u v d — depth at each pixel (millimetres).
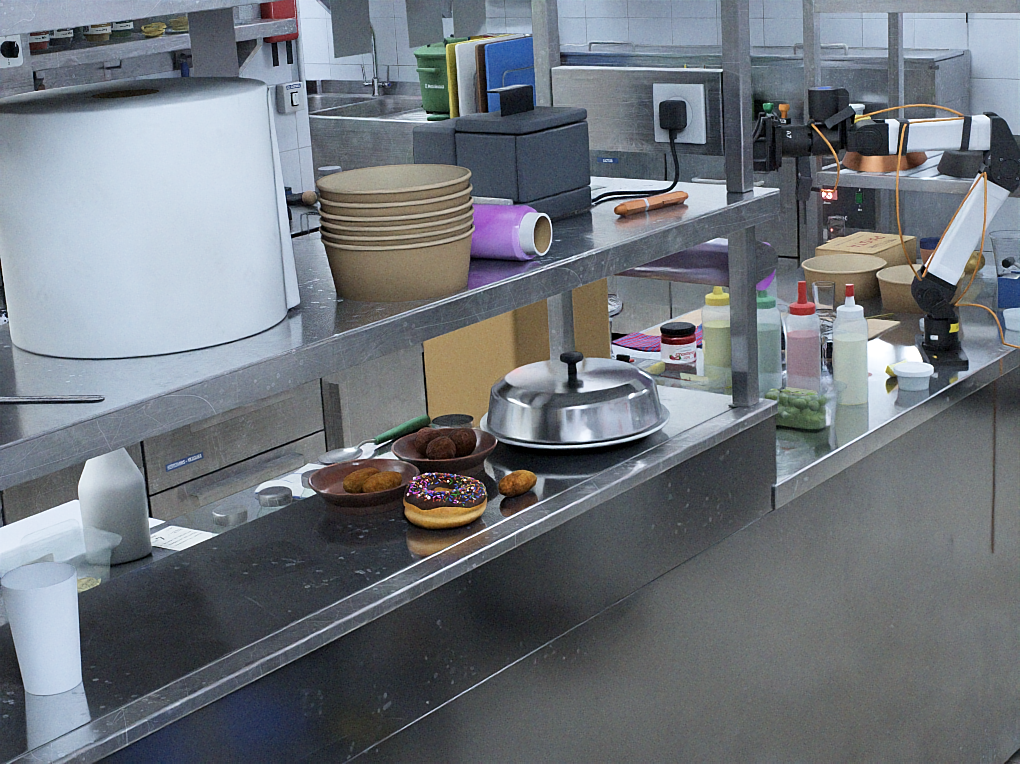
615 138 2692
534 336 3015
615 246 2292
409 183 2163
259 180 1916
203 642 1948
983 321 3572
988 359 3306
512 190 2417
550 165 2439
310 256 2319
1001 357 3323
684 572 2544
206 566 2168
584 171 2502
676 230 2398
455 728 2172
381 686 2055
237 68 2294
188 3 1696
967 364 3275
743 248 2602
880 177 4192
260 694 1902
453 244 2044
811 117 3259
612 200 2583
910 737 3217
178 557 2203
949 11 3990
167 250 1844
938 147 3249
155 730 1783
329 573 2123
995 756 3547
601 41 6862
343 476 2403
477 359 3035
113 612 2044
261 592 2078
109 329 1855
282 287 1986
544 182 2433
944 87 6119
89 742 1724
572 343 2864
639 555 2447
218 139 1854
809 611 2854
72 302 1855
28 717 1792
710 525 2584
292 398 4611
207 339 1884
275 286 1960
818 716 2922
